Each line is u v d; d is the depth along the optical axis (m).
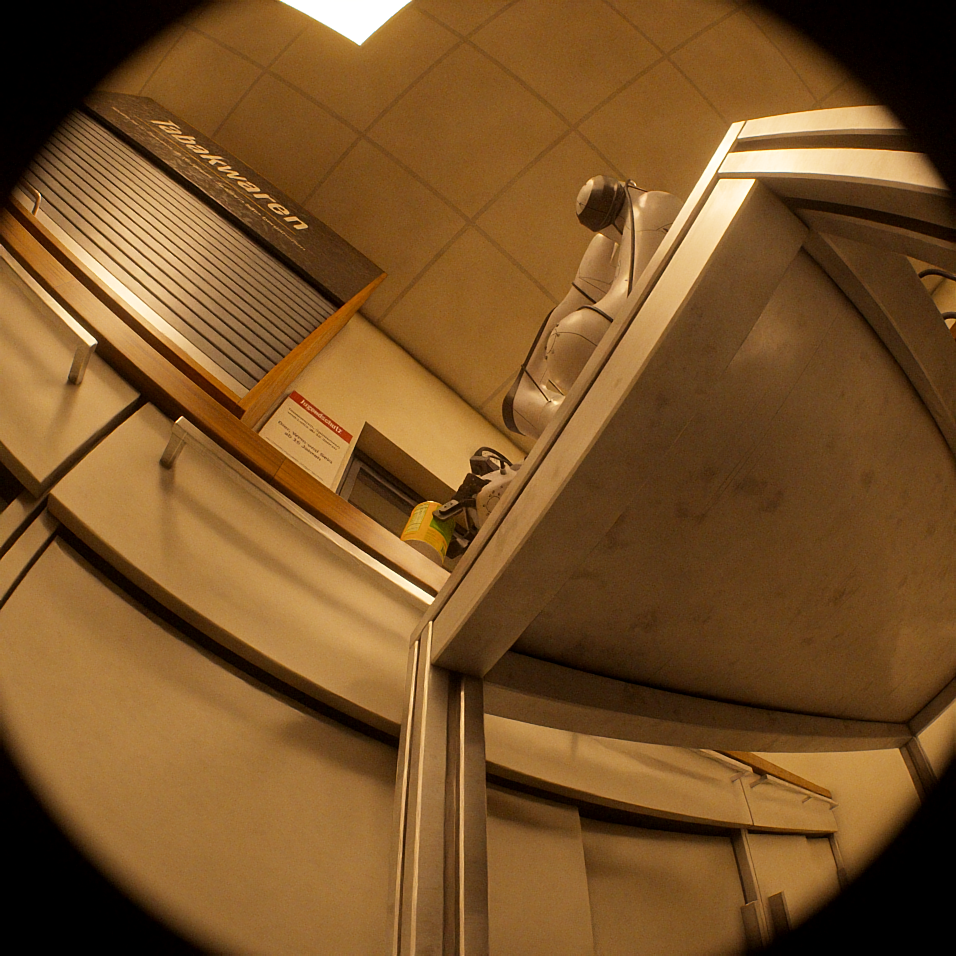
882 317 0.180
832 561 0.307
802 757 1.387
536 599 0.258
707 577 0.306
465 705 0.273
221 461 0.324
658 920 0.376
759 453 0.257
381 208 1.831
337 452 1.230
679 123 1.601
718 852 0.565
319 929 0.184
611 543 0.288
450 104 1.592
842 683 0.416
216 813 0.205
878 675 0.424
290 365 0.834
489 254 1.954
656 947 0.335
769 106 1.486
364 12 1.292
